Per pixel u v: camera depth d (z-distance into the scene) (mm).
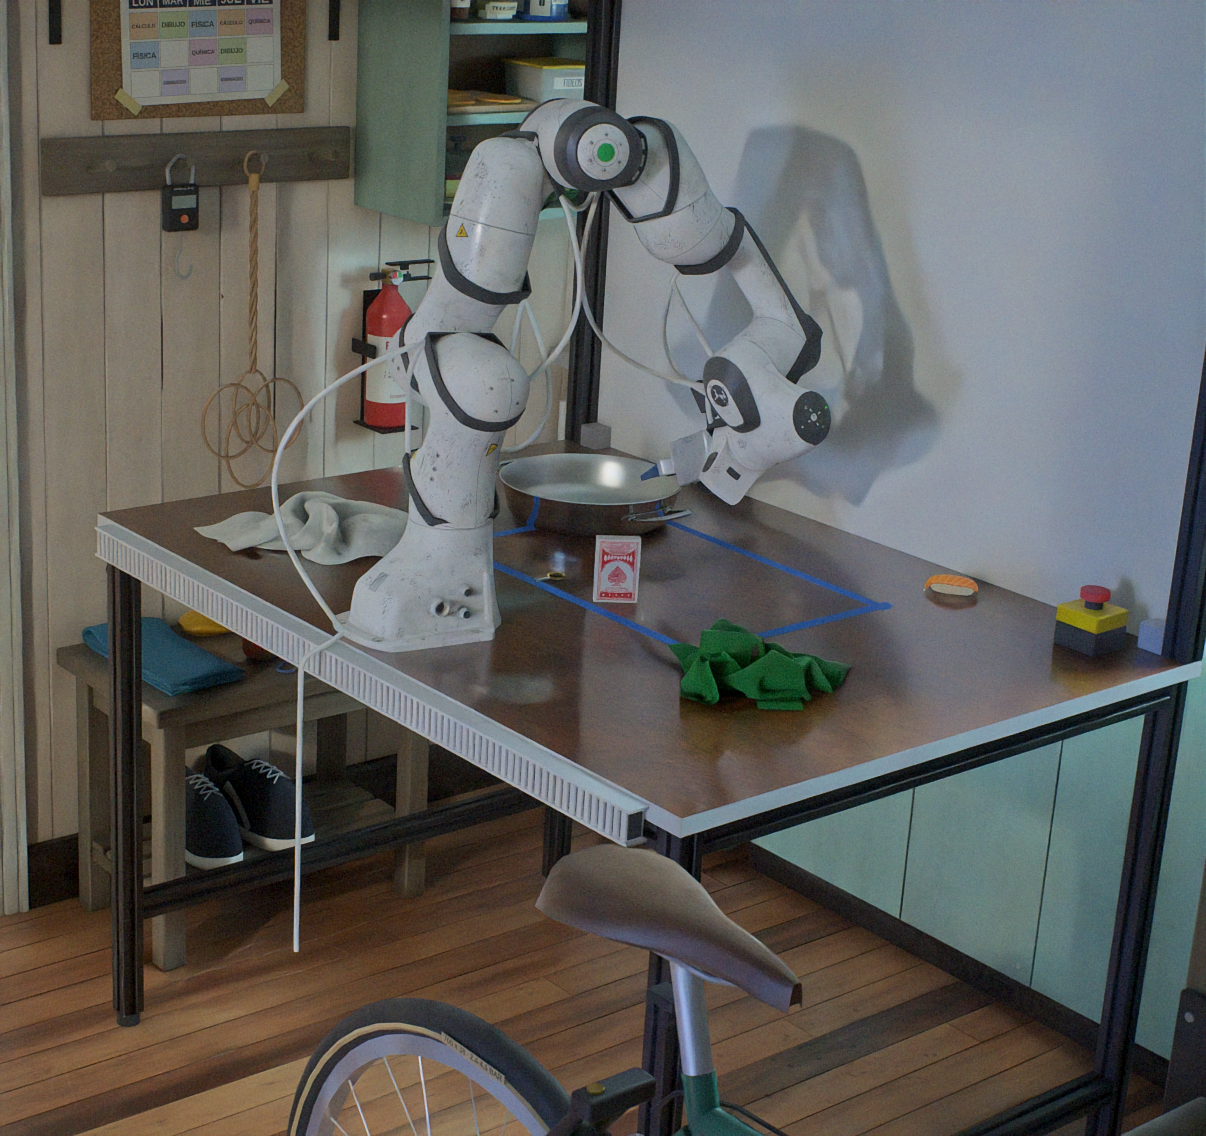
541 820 4445
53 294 3687
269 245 3922
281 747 4245
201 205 3815
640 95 3682
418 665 2829
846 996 3834
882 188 3313
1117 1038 3171
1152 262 2972
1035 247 3116
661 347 3743
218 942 3893
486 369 2781
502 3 3829
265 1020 3650
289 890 4095
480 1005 3735
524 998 3766
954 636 3046
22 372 3692
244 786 3944
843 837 3986
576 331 3845
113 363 3792
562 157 2774
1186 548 2958
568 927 4018
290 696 3757
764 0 3434
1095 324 3059
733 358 2983
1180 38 2884
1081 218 3048
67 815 3985
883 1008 3801
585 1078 3535
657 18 3622
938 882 3823
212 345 3905
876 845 3925
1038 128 3079
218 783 4000
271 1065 3520
